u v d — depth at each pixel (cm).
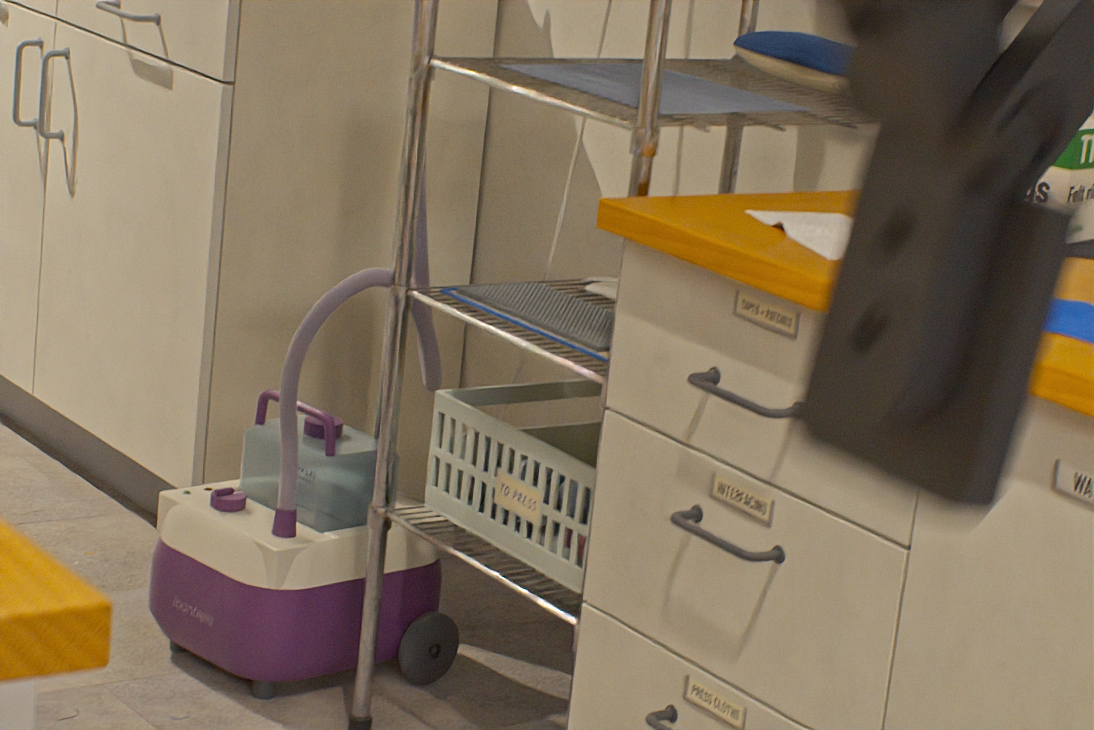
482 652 371.3
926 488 31.7
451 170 401.7
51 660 123.0
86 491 420.7
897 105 31.1
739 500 264.7
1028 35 30.5
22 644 121.9
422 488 414.4
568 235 389.4
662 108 296.9
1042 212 30.7
